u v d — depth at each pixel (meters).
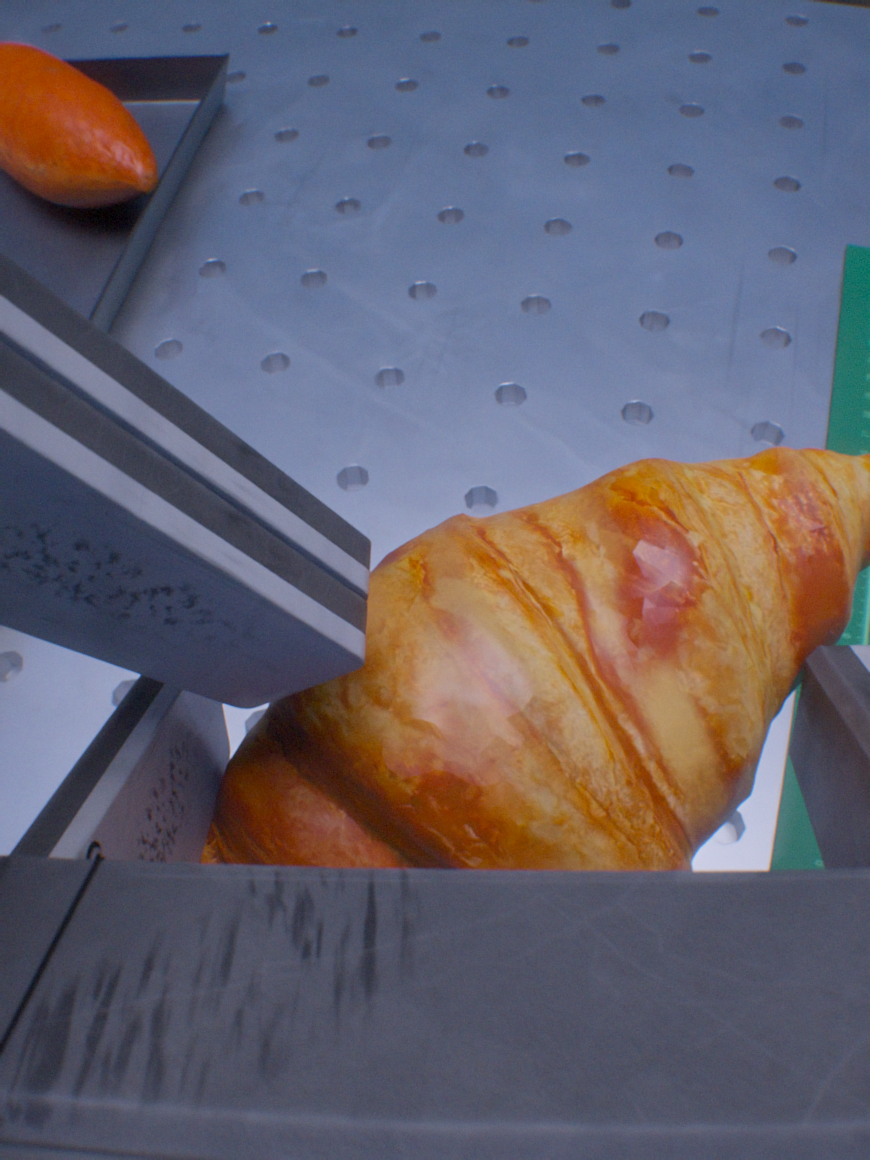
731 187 0.445
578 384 0.389
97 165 0.420
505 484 0.366
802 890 0.071
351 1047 0.061
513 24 0.532
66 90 0.426
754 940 0.067
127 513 0.078
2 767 0.323
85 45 0.562
